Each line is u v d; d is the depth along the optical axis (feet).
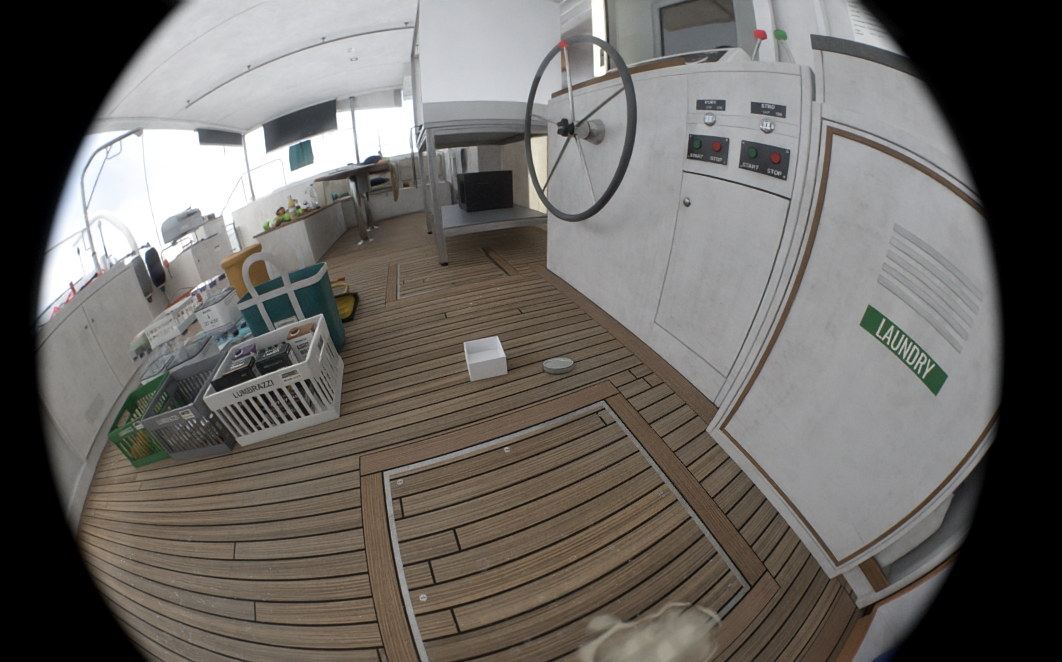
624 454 1.949
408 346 3.135
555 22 2.930
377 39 4.393
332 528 1.426
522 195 8.666
